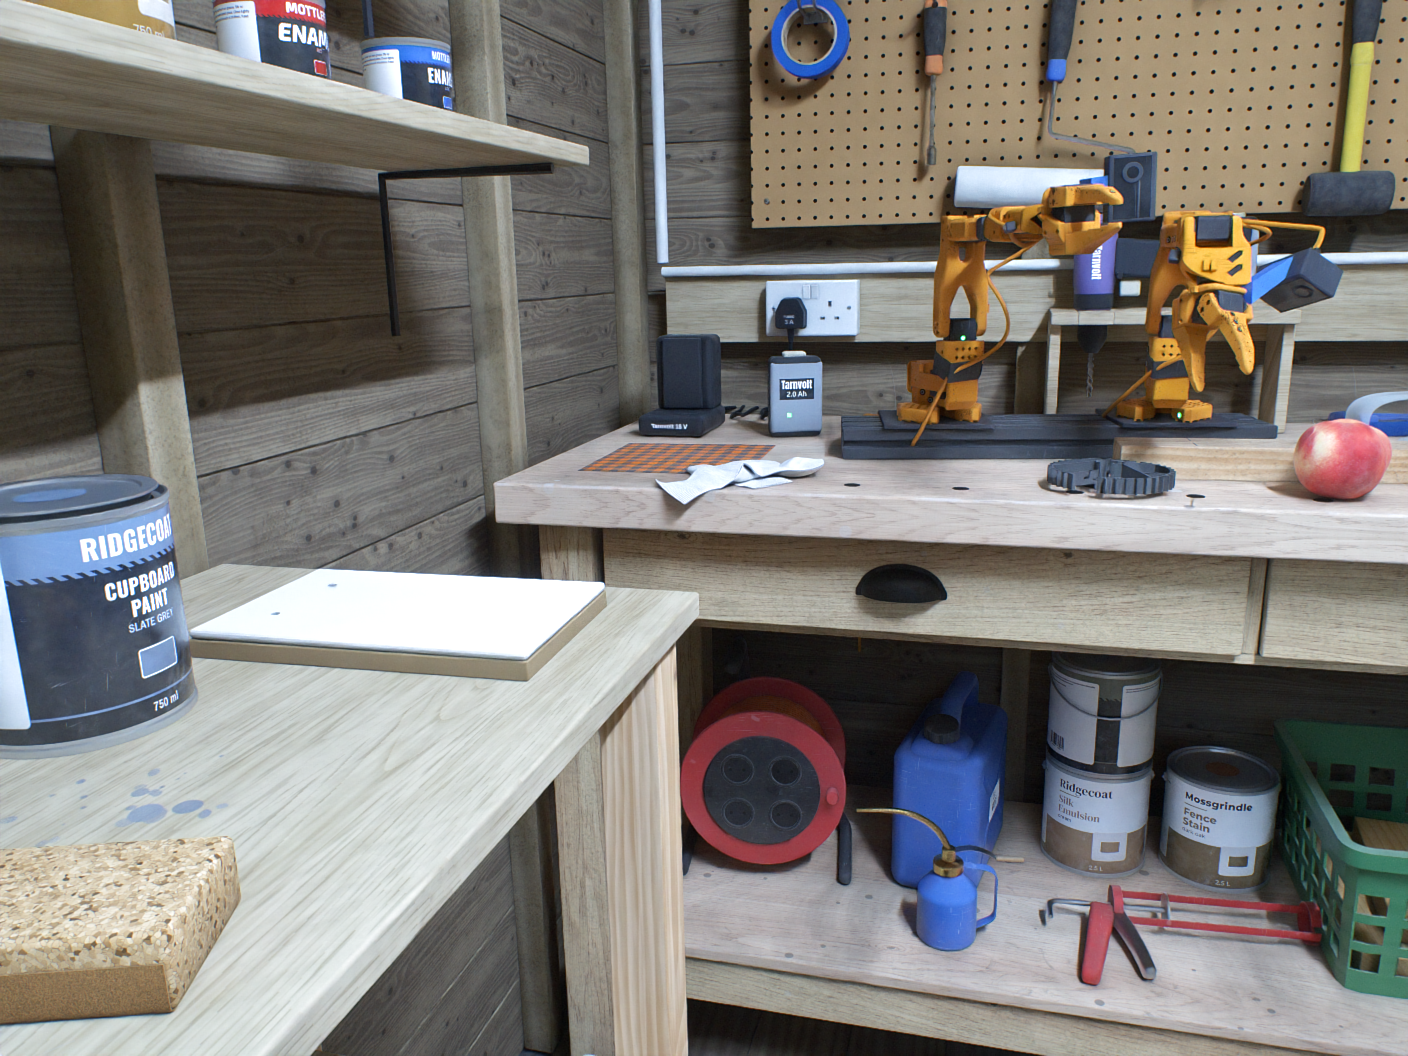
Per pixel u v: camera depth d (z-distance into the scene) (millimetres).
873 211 1670
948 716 1534
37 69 511
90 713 530
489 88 1278
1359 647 1128
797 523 1198
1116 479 1111
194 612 749
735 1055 1586
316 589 734
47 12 466
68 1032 335
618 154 1776
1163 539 1100
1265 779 1539
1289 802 1568
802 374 1546
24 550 503
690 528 1233
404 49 886
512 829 1522
